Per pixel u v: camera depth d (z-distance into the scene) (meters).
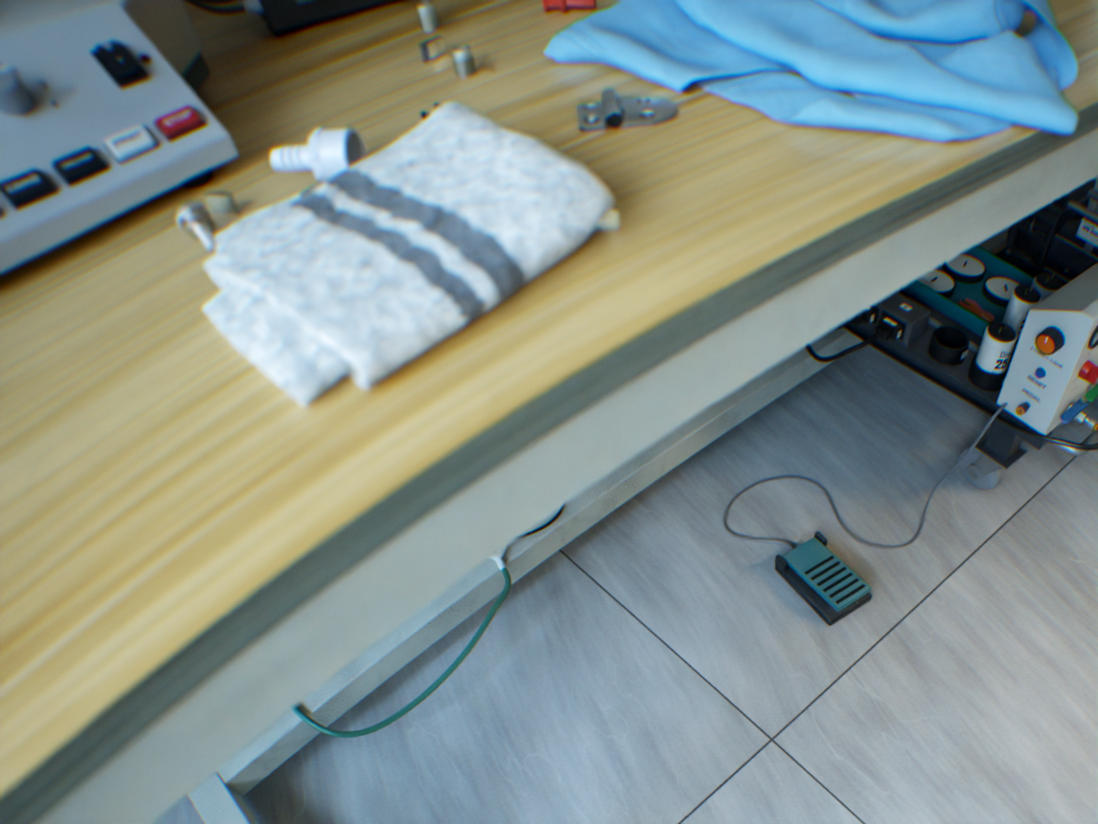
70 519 0.305
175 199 0.422
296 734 1.010
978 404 1.100
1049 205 1.215
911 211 0.409
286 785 1.064
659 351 0.356
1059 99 0.432
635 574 1.199
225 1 0.520
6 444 0.329
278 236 0.336
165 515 0.302
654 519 1.243
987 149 0.422
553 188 0.338
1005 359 1.050
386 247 0.326
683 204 0.387
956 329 1.116
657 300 0.349
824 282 0.419
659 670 1.128
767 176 0.401
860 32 0.456
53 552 0.297
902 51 0.441
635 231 0.376
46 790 0.264
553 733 1.090
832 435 1.318
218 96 0.487
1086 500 1.258
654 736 1.086
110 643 0.276
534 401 0.324
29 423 0.335
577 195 0.341
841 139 0.423
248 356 0.339
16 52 0.382
